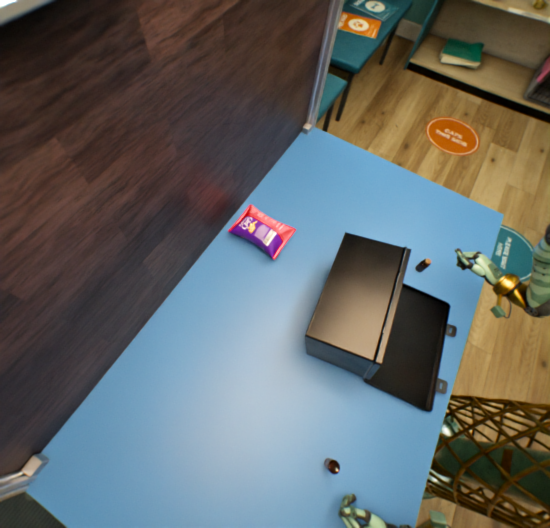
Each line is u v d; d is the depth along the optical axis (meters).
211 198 0.809
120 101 0.419
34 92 0.326
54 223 0.425
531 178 2.155
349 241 0.795
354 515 0.606
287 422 0.753
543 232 1.954
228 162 0.790
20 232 0.389
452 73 2.479
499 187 2.101
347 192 1.081
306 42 0.837
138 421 0.735
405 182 1.118
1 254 0.382
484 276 0.791
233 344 0.828
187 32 0.461
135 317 0.767
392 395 0.786
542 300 0.703
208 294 0.885
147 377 0.779
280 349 0.830
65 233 0.449
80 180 0.426
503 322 1.670
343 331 0.678
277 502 0.684
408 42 2.818
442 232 1.031
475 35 2.579
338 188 1.086
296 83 0.917
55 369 0.590
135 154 0.492
